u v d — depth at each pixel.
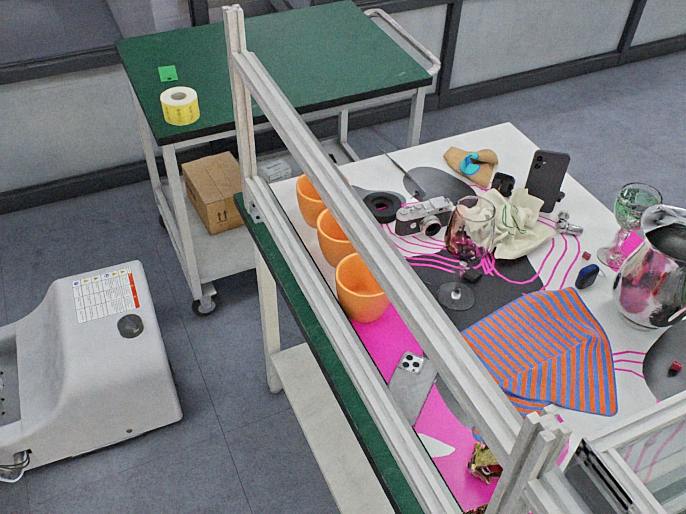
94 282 1.926
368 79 1.947
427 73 1.979
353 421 1.118
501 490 0.676
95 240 2.577
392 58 2.042
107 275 1.948
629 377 1.194
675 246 1.240
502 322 1.280
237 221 2.331
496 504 0.697
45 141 2.574
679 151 3.092
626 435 0.617
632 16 3.476
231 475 1.886
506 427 0.667
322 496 1.847
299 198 1.409
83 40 3.765
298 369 1.891
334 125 3.094
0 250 2.526
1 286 2.392
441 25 3.010
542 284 1.357
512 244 1.435
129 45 2.066
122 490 1.848
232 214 2.299
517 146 1.712
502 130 1.765
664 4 3.547
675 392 1.173
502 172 1.630
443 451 1.080
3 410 1.890
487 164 1.615
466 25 3.071
